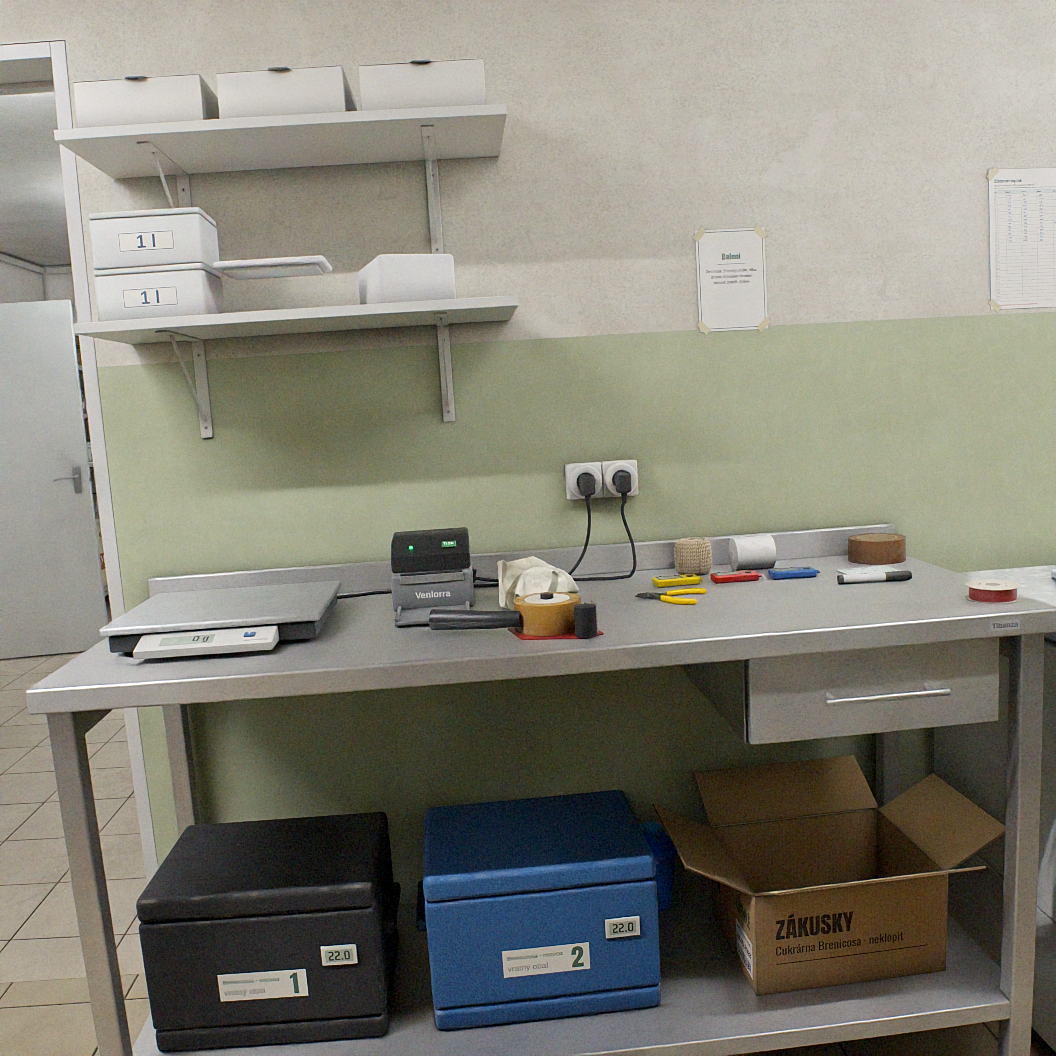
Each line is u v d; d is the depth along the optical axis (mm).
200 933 1547
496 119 1638
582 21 1867
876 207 1953
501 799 2057
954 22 1915
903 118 1933
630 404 1969
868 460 2018
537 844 1657
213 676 1376
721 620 1519
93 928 1433
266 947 1555
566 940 1591
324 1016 1577
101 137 1572
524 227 1910
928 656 1470
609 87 1886
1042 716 1623
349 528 1961
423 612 1666
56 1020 1989
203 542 1944
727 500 2008
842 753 2098
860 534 1987
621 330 1949
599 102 1889
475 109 1607
